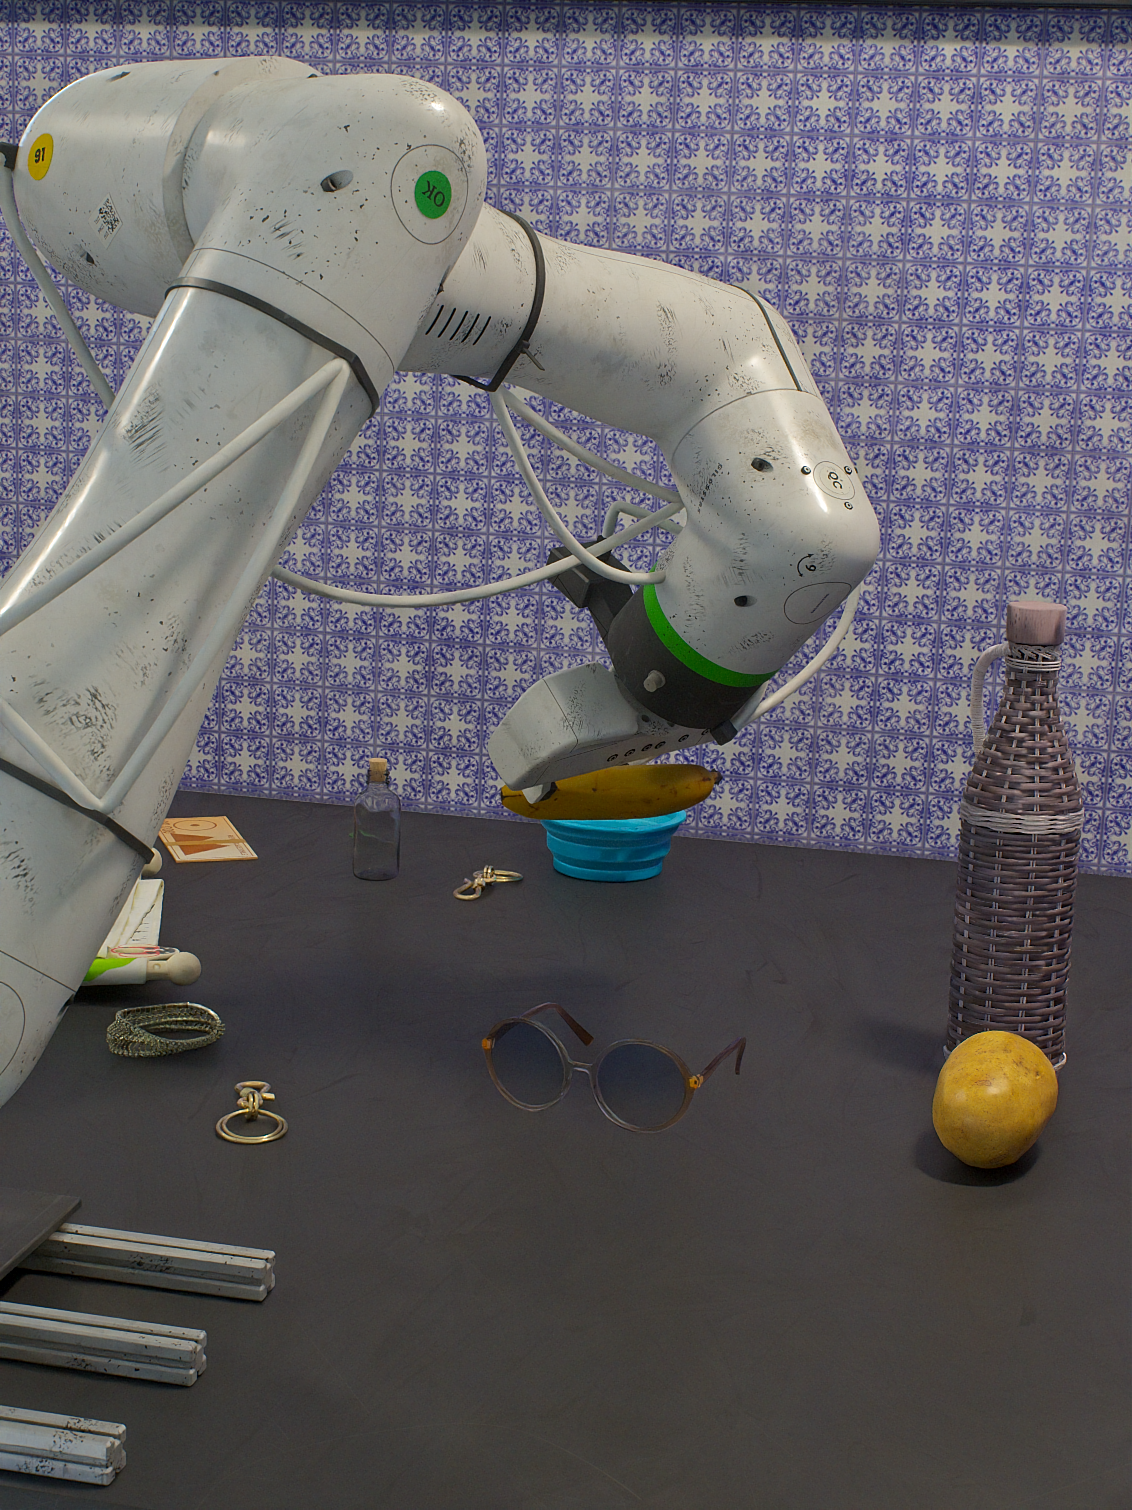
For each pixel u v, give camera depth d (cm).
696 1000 172.1
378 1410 110.4
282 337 101.5
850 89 203.3
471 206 106.7
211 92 110.0
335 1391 112.0
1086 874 211.5
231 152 107.0
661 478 213.6
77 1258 123.2
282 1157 140.0
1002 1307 123.7
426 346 130.3
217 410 100.8
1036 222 202.0
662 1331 119.5
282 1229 129.9
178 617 100.0
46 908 96.8
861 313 206.8
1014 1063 141.6
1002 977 154.2
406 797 225.1
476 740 222.4
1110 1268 129.0
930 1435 110.0
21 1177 135.6
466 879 198.8
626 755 159.6
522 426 215.6
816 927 191.8
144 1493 102.4
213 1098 149.1
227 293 101.7
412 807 225.2
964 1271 127.9
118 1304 120.2
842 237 205.9
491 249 130.7
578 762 156.1
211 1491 102.7
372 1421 109.3
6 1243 120.5
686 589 145.2
